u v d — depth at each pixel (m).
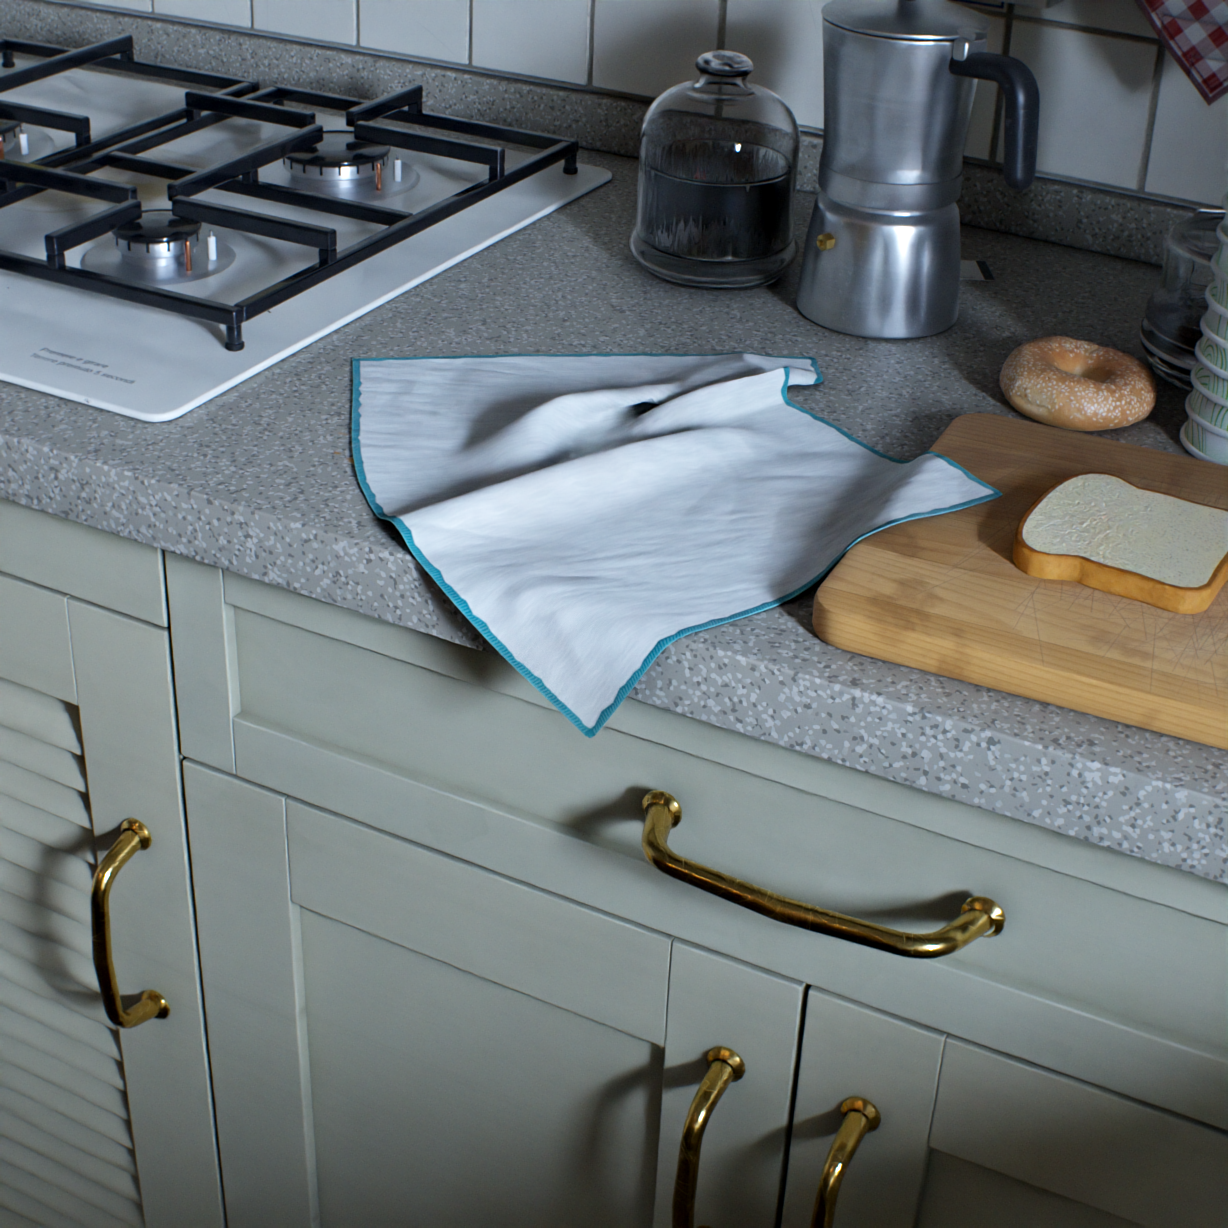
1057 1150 0.934
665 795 0.951
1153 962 0.874
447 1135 1.153
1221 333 1.022
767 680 0.859
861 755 0.853
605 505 0.972
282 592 1.016
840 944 0.943
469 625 0.925
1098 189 1.321
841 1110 0.984
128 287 1.130
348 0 1.527
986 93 1.326
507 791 1.012
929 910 0.919
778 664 0.857
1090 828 0.815
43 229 1.277
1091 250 1.330
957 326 1.203
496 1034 1.095
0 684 1.177
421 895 1.063
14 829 1.217
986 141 1.340
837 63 1.122
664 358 1.137
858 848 0.923
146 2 1.619
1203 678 0.826
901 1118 0.971
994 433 1.027
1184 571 0.881
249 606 1.032
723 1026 1.000
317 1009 1.159
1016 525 0.939
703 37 1.404
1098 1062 0.901
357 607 0.954
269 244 1.264
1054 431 1.033
